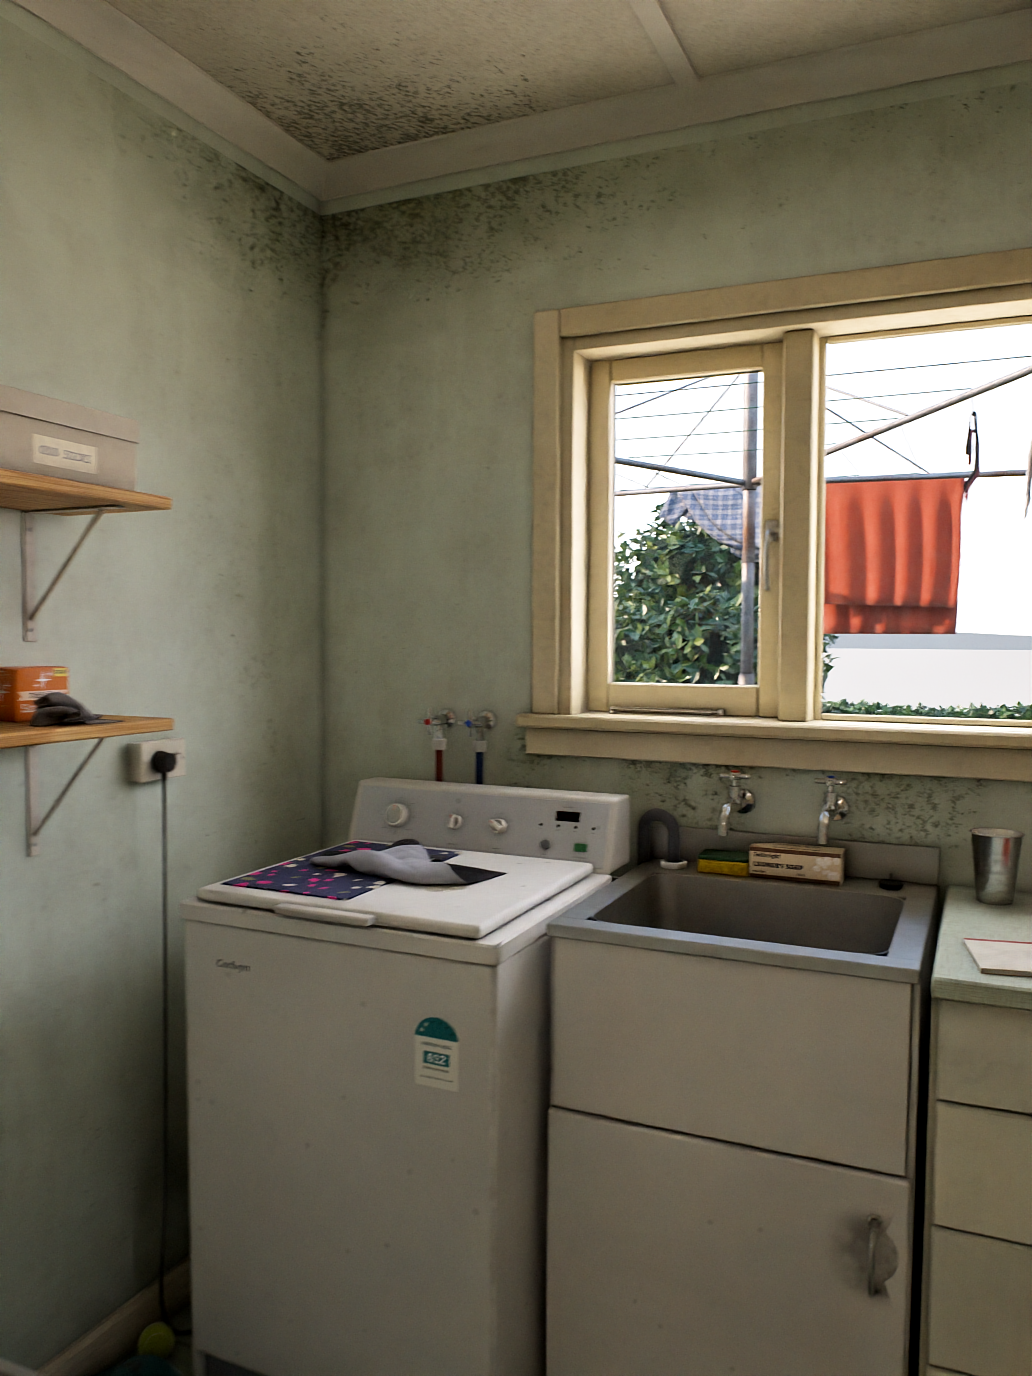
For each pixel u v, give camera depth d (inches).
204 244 82.27
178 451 80.30
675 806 84.59
